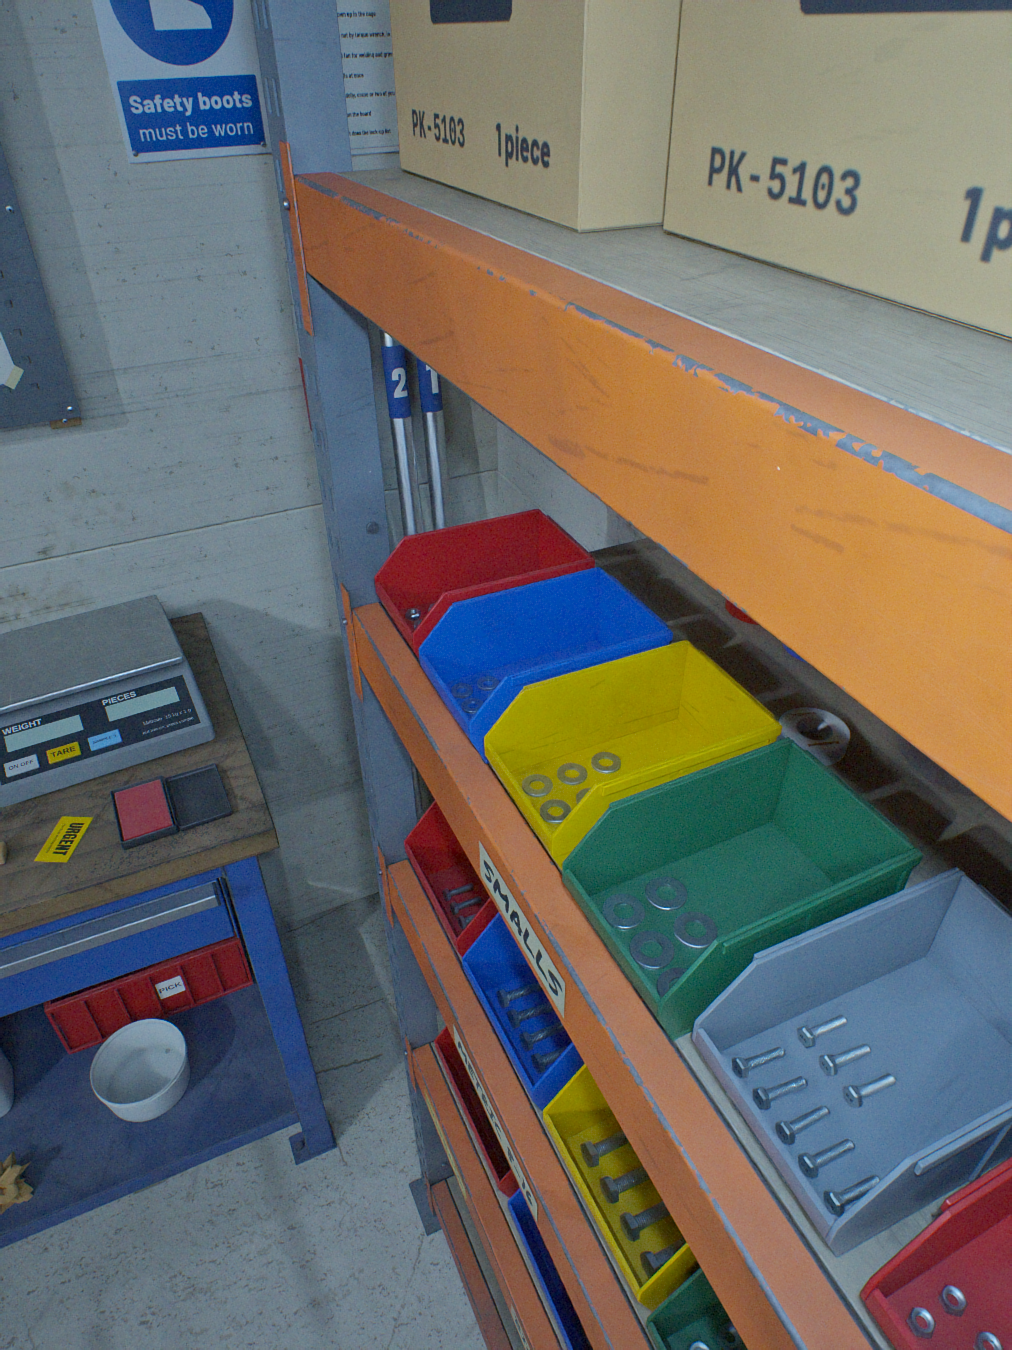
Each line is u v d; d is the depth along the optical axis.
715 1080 0.454
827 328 0.288
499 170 0.481
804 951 0.436
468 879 1.018
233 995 1.806
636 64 0.391
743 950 0.449
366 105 1.285
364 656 0.824
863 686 0.226
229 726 1.347
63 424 1.324
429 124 0.552
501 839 0.590
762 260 0.365
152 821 1.167
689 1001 0.454
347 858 2.129
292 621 1.709
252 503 1.546
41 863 1.128
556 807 0.608
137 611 1.438
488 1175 1.138
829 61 0.307
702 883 0.553
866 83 0.296
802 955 0.438
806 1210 0.377
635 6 0.377
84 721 1.260
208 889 1.210
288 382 1.459
